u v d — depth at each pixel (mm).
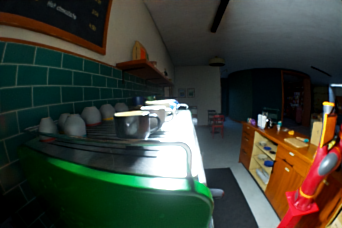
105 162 159
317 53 1481
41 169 141
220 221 1162
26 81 231
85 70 558
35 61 253
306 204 316
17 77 187
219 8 1387
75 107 509
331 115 260
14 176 157
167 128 347
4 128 147
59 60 375
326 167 243
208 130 5427
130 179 124
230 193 1644
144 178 127
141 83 1454
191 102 5914
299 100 5948
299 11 668
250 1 1046
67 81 444
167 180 123
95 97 665
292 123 5447
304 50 1769
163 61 2965
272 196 1114
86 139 145
